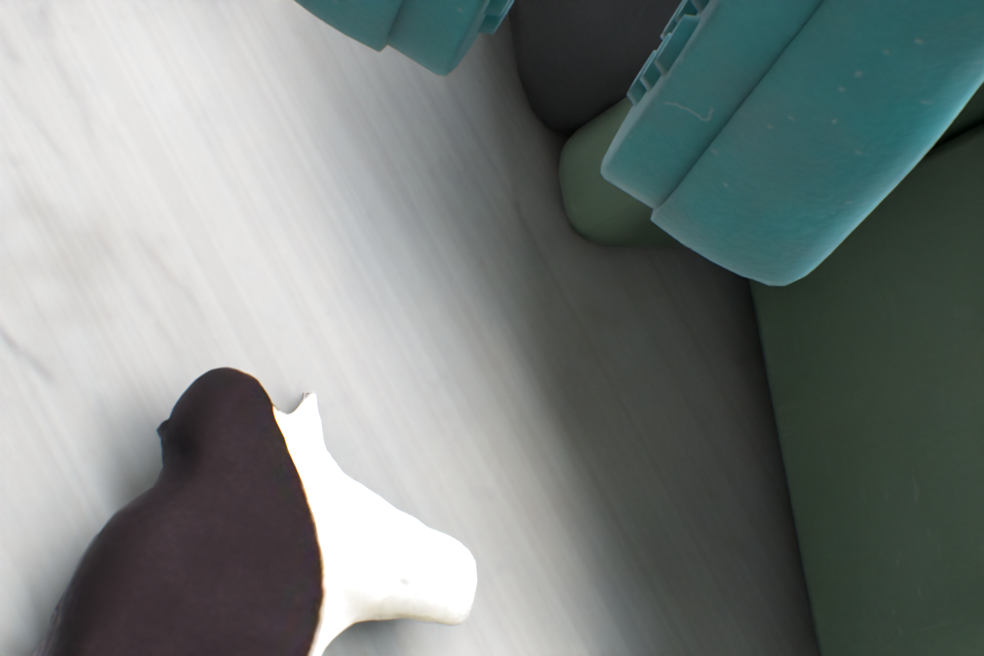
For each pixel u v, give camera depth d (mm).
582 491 228
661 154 97
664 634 227
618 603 226
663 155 97
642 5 216
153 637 187
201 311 212
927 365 212
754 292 235
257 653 191
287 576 194
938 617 211
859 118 89
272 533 194
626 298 240
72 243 207
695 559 233
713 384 242
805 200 94
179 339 210
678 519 233
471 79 239
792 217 96
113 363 205
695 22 94
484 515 221
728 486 239
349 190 226
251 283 216
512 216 236
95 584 187
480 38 242
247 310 215
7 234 204
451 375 225
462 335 227
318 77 228
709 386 242
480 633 216
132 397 205
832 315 224
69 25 215
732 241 99
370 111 230
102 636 184
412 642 212
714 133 94
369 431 217
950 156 209
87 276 207
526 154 239
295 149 224
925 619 212
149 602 187
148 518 190
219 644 189
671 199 98
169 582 188
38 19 213
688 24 94
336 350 218
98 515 199
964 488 208
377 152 229
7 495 195
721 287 248
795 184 94
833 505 224
